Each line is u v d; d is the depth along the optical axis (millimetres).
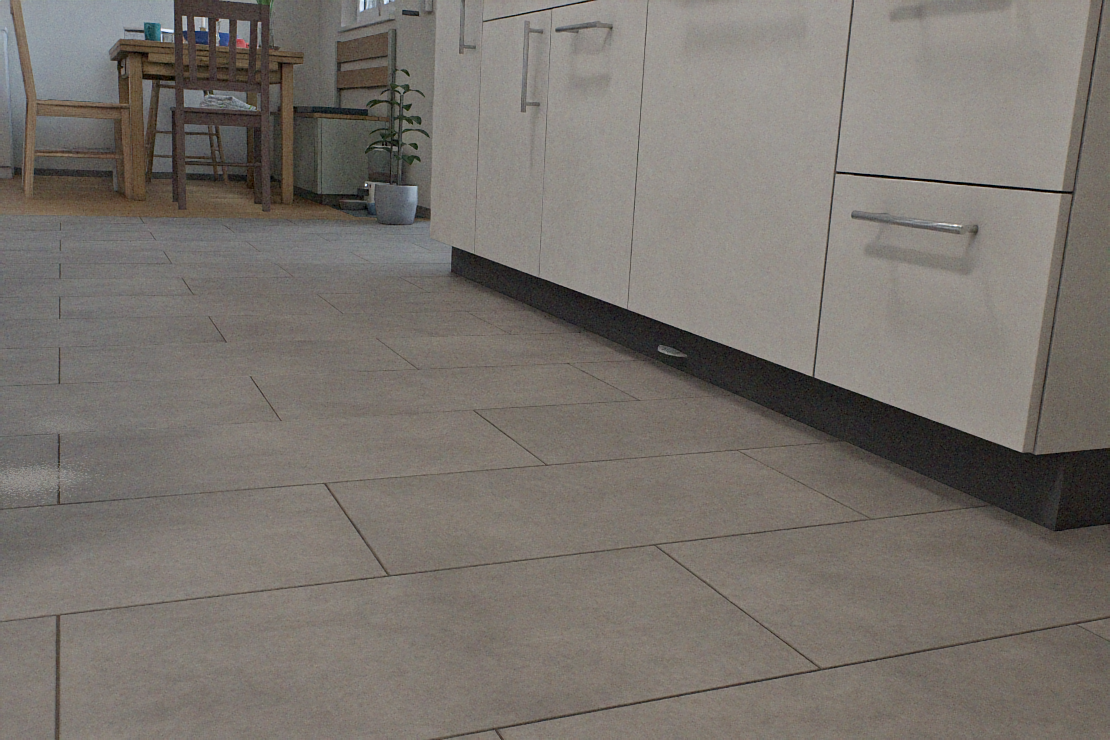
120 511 1226
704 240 1886
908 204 1426
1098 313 1268
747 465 1525
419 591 1058
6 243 3478
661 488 1406
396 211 4759
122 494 1280
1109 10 1173
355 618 994
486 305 2770
